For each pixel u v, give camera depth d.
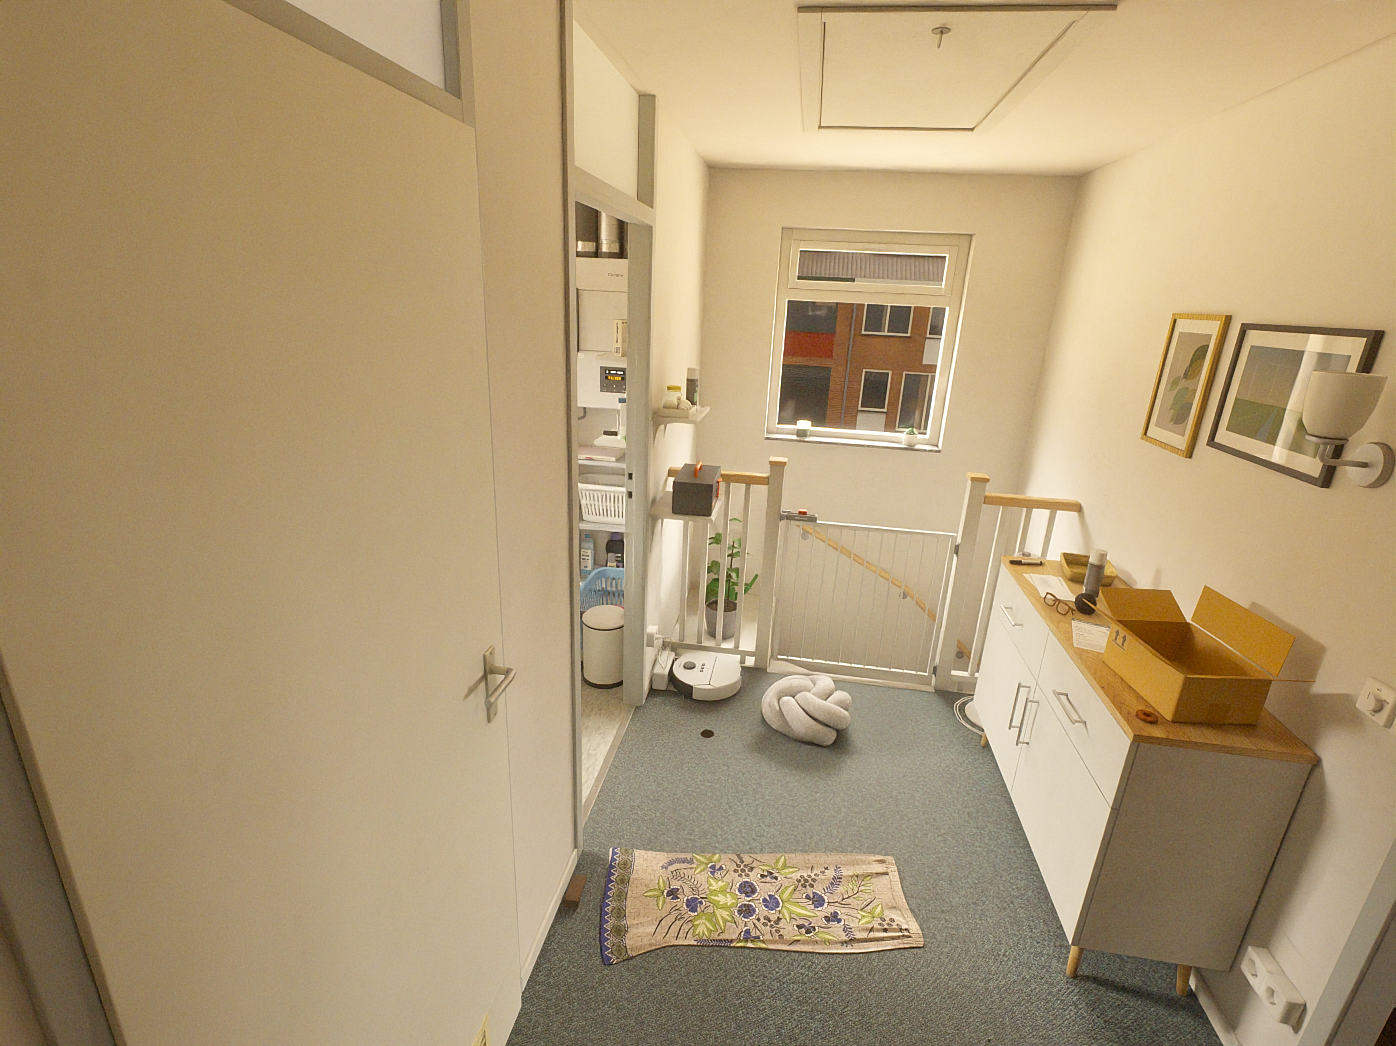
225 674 0.719
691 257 3.314
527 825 1.762
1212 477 2.060
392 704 1.038
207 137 0.639
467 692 1.287
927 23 1.612
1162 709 1.684
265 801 0.793
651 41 1.820
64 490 0.543
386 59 0.907
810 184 3.540
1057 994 1.878
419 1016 1.218
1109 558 2.671
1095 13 1.490
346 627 0.911
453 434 1.144
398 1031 1.149
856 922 2.057
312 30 0.774
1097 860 1.738
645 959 1.920
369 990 1.049
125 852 0.624
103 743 0.594
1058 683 2.069
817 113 2.397
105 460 0.573
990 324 3.615
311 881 0.889
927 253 3.626
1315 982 1.512
